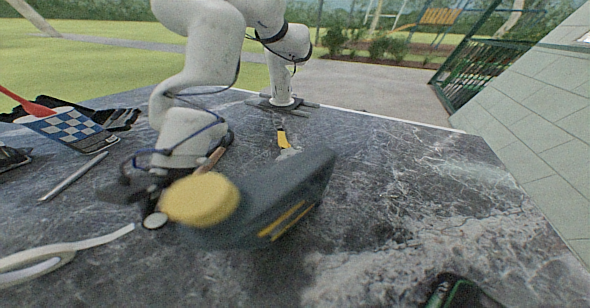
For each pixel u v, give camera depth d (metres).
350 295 0.249
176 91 0.300
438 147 0.567
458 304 0.210
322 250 0.297
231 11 0.241
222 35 0.250
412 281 0.265
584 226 0.713
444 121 2.018
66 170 0.428
